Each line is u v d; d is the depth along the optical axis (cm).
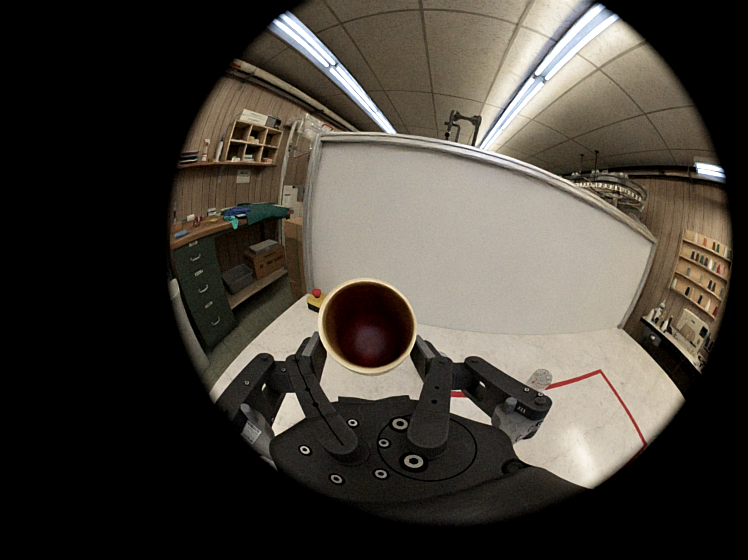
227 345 34.8
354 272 59.2
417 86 139.0
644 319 77.6
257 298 101.1
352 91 130.8
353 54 73.0
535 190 53.0
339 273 59.3
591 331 71.2
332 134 43.7
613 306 68.1
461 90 138.6
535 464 12.5
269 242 128.2
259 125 68.2
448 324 65.2
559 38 34.8
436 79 123.5
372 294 13.6
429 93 153.0
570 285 62.5
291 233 116.6
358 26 39.1
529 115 152.8
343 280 60.1
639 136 74.8
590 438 13.9
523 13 25.3
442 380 6.2
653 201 109.3
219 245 64.1
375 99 169.2
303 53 40.8
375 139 45.3
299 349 6.6
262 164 95.2
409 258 58.1
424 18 42.3
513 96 126.5
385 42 65.4
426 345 10.6
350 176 50.7
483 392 7.8
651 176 107.1
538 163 309.3
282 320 39.1
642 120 54.0
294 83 85.2
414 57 88.9
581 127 128.2
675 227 73.9
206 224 32.7
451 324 65.2
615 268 61.6
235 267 81.8
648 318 74.8
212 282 35.9
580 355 53.2
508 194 53.3
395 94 158.0
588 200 52.5
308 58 50.4
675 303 60.0
